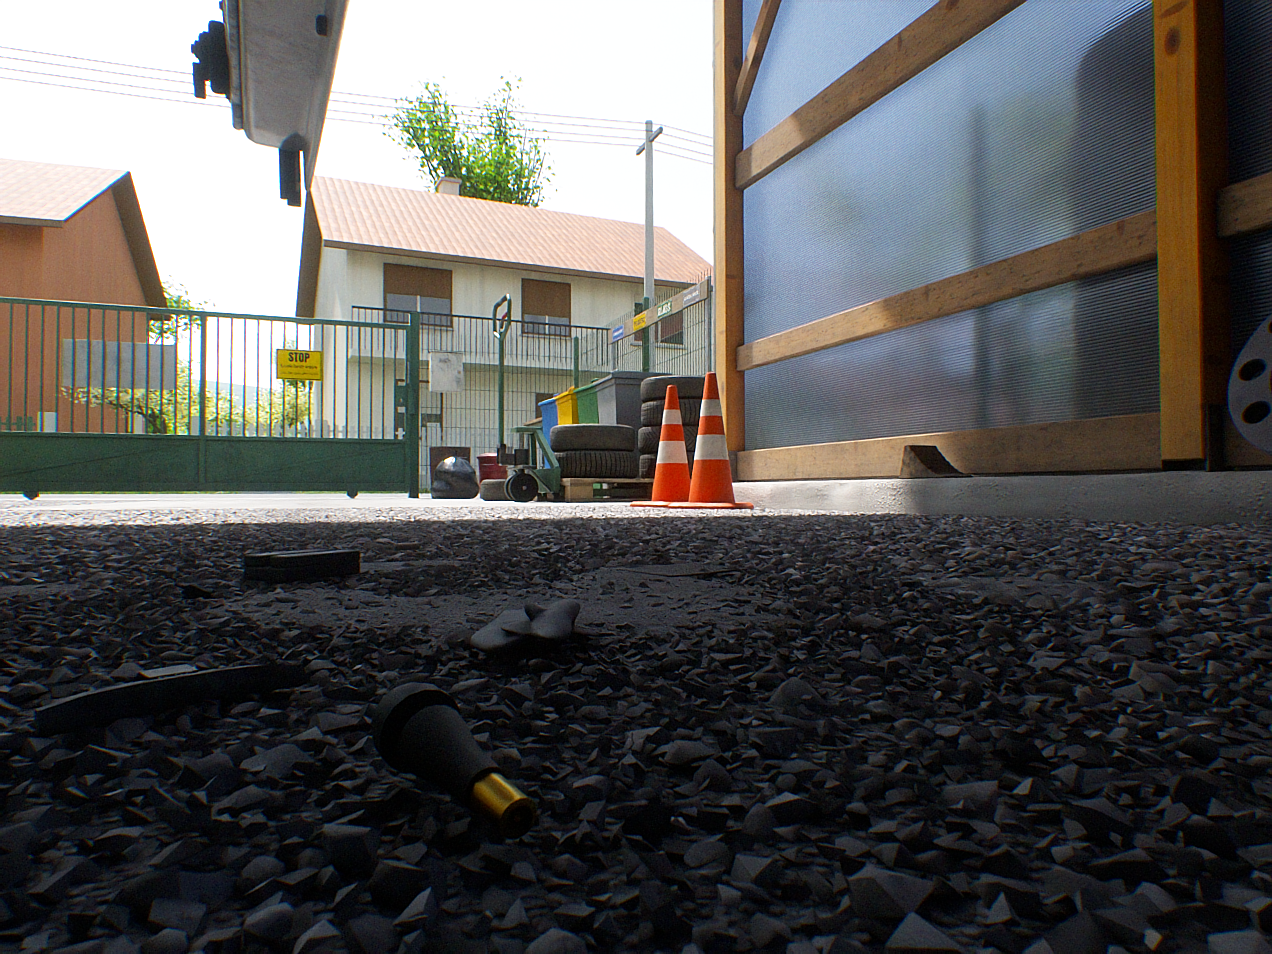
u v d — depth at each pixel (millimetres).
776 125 3577
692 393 5437
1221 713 238
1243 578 617
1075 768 187
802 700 255
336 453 8323
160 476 7761
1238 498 1559
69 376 7529
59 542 1060
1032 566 736
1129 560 775
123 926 124
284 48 916
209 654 344
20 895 137
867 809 168
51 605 482
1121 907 125
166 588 561
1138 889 137
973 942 124
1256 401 1660
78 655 327
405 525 1606
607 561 773
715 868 149
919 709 243
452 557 821
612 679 277
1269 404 1635
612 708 258
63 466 7486
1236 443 1806
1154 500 1712
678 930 127
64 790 174
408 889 135
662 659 327
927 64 2758
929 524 1620
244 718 235
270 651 335
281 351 8153
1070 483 1907
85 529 1415
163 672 252
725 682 293
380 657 312
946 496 2266
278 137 1170
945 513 2257
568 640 368
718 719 238
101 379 7619
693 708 258
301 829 159
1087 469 2148
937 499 2296
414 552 911
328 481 8290
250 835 158
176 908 129
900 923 130
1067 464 2204
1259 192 1766
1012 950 120
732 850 149
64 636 390
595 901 129
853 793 184
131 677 290
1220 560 750
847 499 2675
